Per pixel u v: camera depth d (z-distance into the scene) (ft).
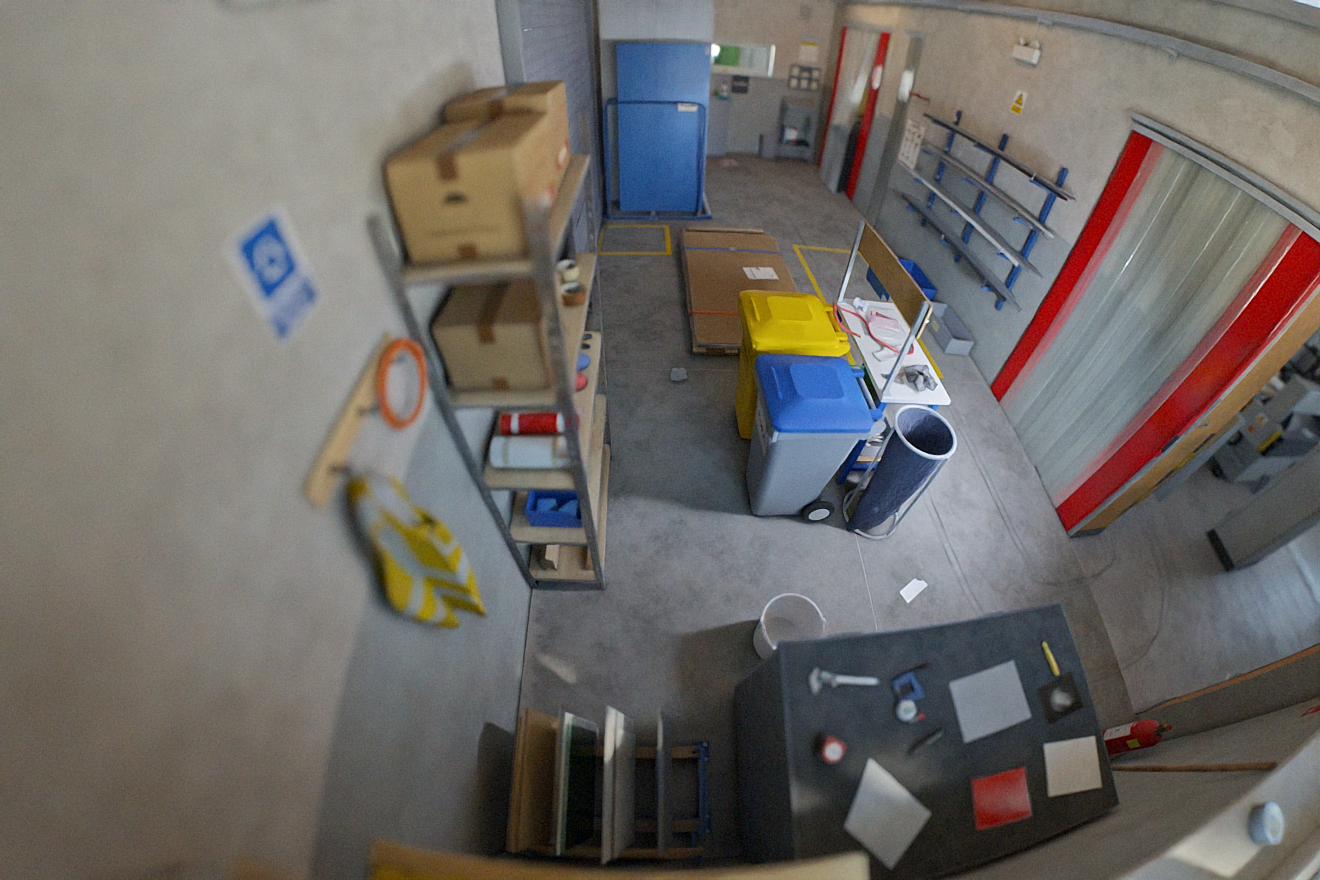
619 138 14.943
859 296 13.734
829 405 6.354
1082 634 6.560
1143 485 6.316
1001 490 8.904
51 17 0.458
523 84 3.901
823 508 8.145
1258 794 1.281
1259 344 3.494
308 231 2.130
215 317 1.551
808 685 4.016
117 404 1.082
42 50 0.483
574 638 7.235
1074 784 2.924
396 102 2.770
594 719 6.388
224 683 1.496
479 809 4.402
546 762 5.141
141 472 1.196
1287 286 2.883
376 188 2.762
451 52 3.466
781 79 20.226
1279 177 2.615
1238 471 7.915
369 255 2.817
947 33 9.828
